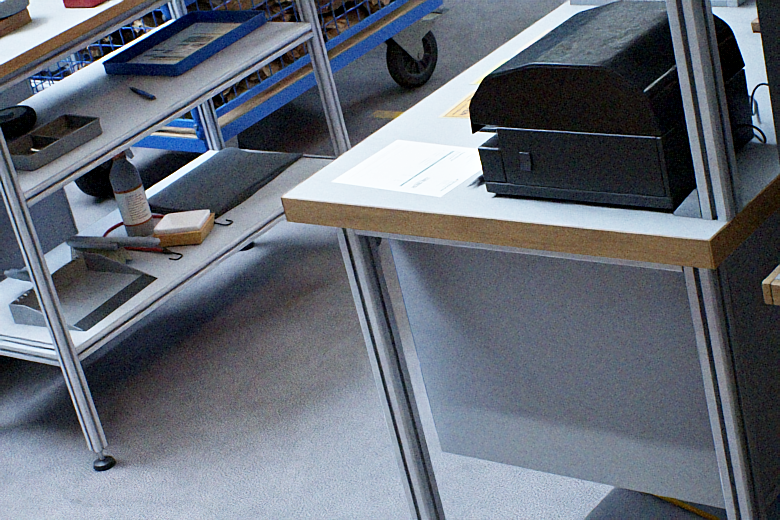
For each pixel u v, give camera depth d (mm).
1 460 4081
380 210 2538
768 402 2549
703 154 2237
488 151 2441
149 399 4186
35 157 3788
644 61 2283
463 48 5907
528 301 2642
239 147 5073
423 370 2848
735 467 2433
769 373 2543
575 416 2694
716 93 2208
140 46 4371
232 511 3667
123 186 4241
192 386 4196
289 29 4287
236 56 4191
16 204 3680
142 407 4158
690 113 2208
